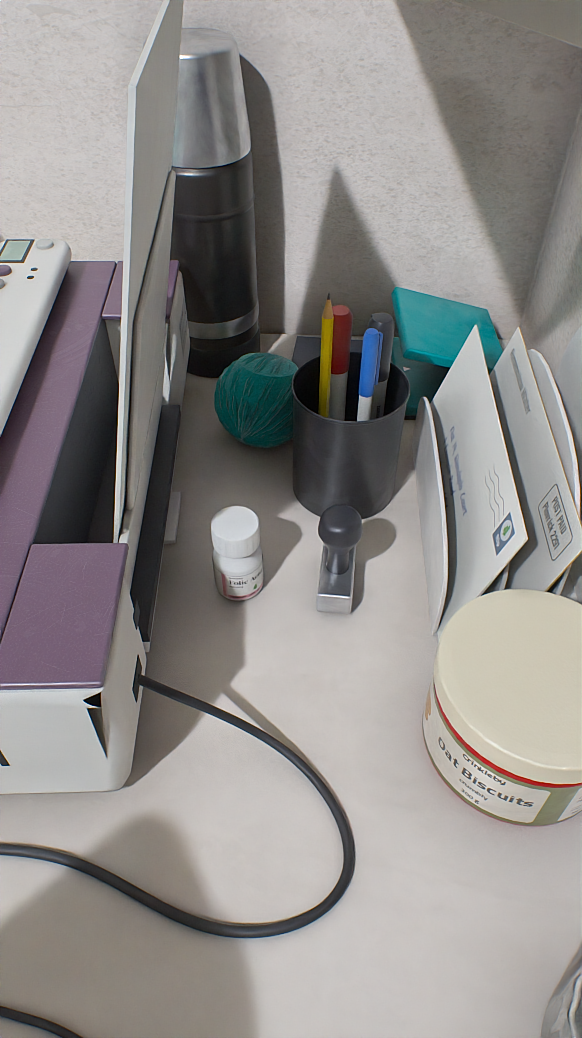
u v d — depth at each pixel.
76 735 0.346
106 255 0.695
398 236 0.665
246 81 0.582
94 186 0.648
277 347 0.721
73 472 0.457
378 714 0.441
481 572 0.435
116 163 0.633
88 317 0.528
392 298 0.659
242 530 0.461
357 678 0.458
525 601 0.405
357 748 0.426
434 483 0.491
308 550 0.534
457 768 0.388
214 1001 0.340
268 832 0.393
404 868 0.380
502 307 0.712
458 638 0.388
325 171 0.628
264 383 0.560
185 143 0.535
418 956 0.353
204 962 0.351
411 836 0.391
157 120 0.317
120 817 0.399
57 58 0.578
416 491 0.577
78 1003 0.341
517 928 0.360
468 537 0.465
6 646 0.330
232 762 0.420
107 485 0.525
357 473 0.515
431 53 0.561
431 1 0.538
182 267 0.607
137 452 0.380
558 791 0.359
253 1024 0.334
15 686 0.317
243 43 0.563
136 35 0.564
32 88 0.595
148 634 0.439
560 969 0.349
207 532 0.547
